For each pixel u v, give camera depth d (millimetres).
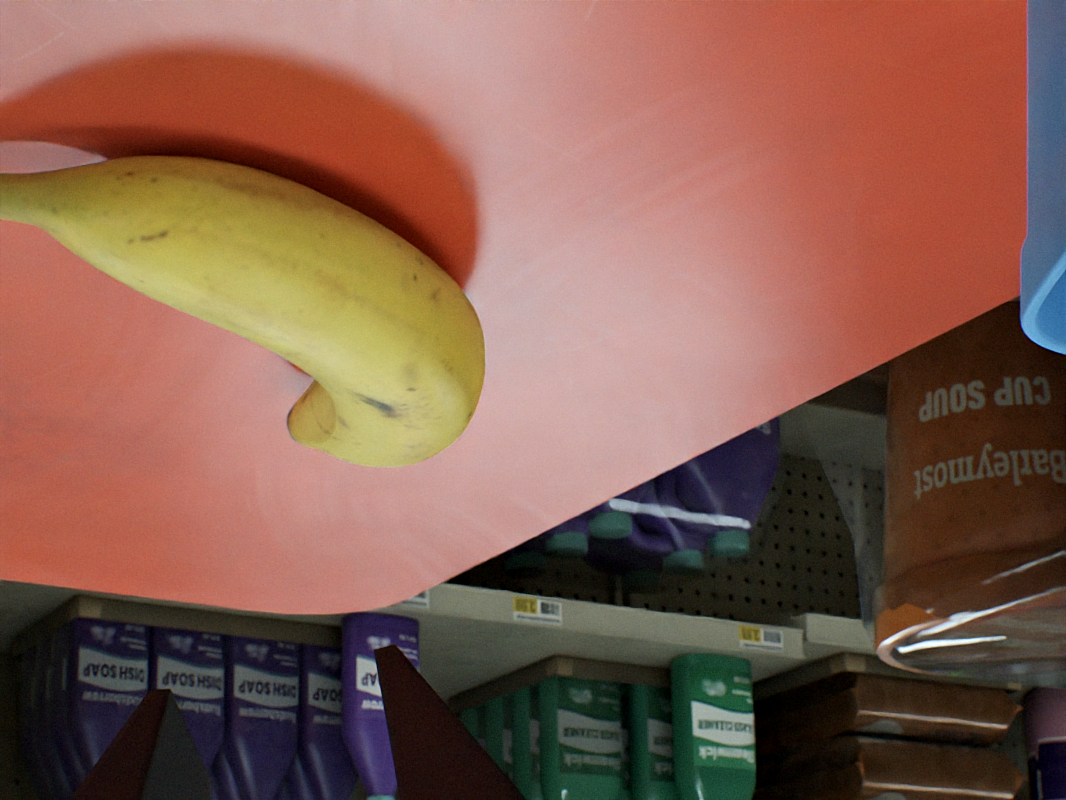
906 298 562
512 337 582
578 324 575
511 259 535
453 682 2538
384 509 720
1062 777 2670
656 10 426
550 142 477
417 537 750
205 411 630
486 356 594
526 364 601
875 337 587
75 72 443
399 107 461
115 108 458
